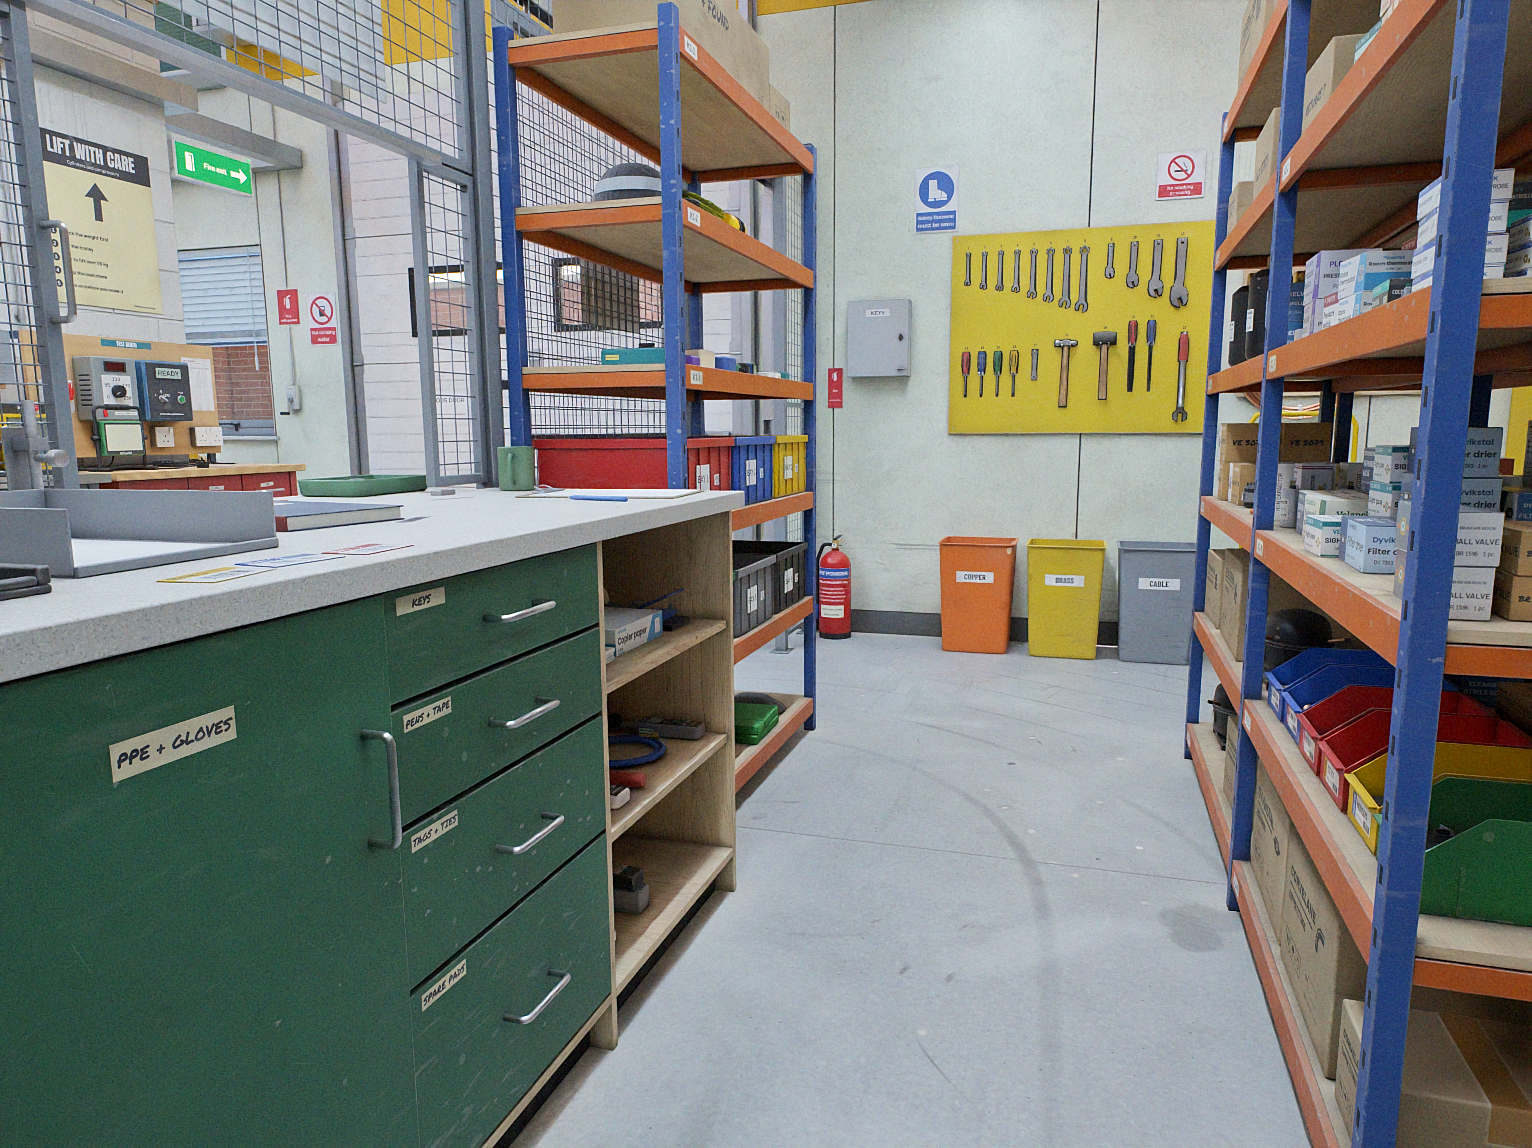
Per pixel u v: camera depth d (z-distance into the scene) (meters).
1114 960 2.002
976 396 4.835
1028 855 2.494
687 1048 1.726
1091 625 4.538
